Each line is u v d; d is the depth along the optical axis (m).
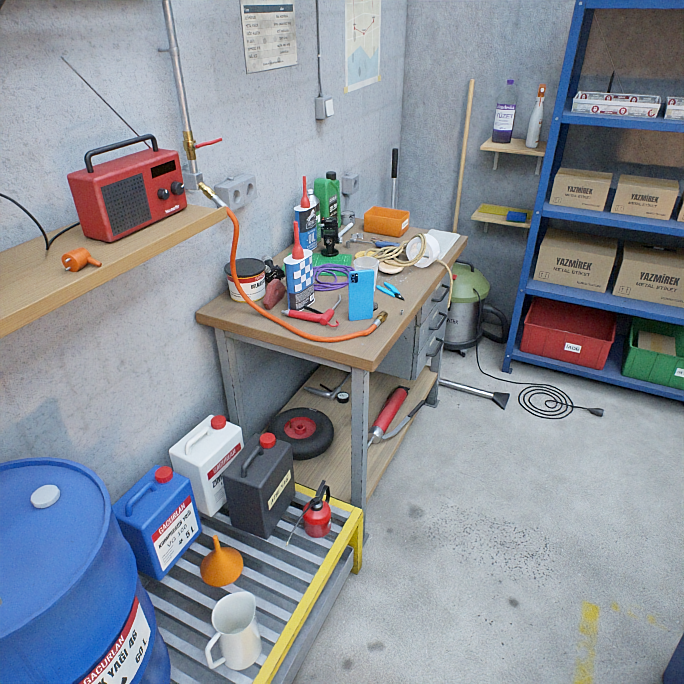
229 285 1.653
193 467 1.533
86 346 1.291
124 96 1.216
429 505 2.047
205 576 1.459
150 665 1.131
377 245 2.000
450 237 2.079
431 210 2.966
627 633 1.635
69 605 0.849
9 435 1.160
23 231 1.077
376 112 2.483
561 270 2.461
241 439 1.664
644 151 2.372
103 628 0.940
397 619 1.676
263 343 1.594
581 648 1.599
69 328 1.234
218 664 1.237
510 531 1.946
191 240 1.540
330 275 1.813
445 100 2.640
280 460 1.533
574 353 2.577
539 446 2.308
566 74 1.977
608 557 1.854
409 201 2.997
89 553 0.900
